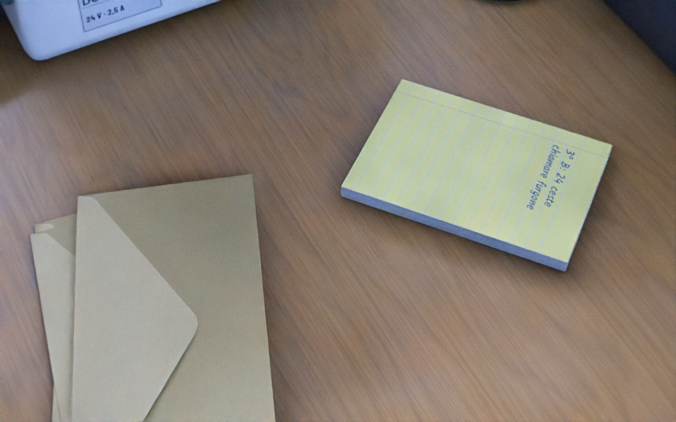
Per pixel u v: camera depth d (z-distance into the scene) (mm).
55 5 788
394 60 837
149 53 838
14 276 716
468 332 696
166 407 642
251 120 799
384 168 760
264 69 830
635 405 667
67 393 659
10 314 699
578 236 737
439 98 800
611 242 739
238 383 649
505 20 865
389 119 787
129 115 801
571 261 729
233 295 686
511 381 676
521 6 875
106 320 680
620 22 867
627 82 828
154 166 773
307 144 786
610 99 817
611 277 722
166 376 652
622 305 709
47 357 681
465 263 727
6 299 705
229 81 822
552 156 769
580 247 736
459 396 669
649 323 702
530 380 676
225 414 637
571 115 807
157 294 687
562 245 724
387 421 659
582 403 667
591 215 752
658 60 842
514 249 727
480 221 735
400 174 757
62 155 777
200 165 774
